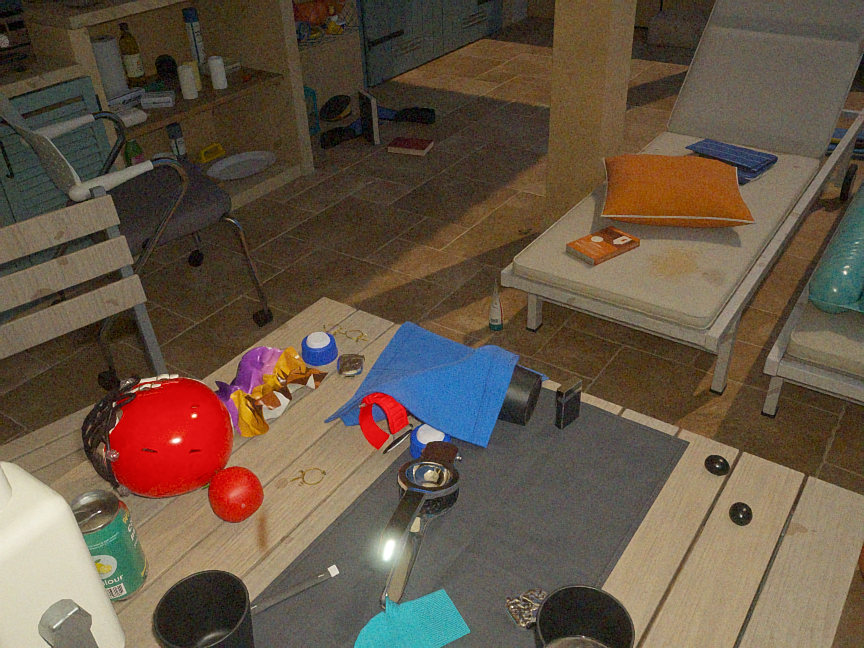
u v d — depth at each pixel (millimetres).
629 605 795
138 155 3386
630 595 805
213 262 2959
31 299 1392
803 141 2705
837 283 1811
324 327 1233
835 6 2778
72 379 2384
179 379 951
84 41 2544
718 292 1997
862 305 1809
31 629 436
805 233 2955
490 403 985
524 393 982
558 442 994
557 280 2111
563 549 856
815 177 2658
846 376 1781
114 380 2314
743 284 2113
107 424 876
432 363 1140
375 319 1250
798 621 772
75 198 2029
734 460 961
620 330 2479
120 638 498
